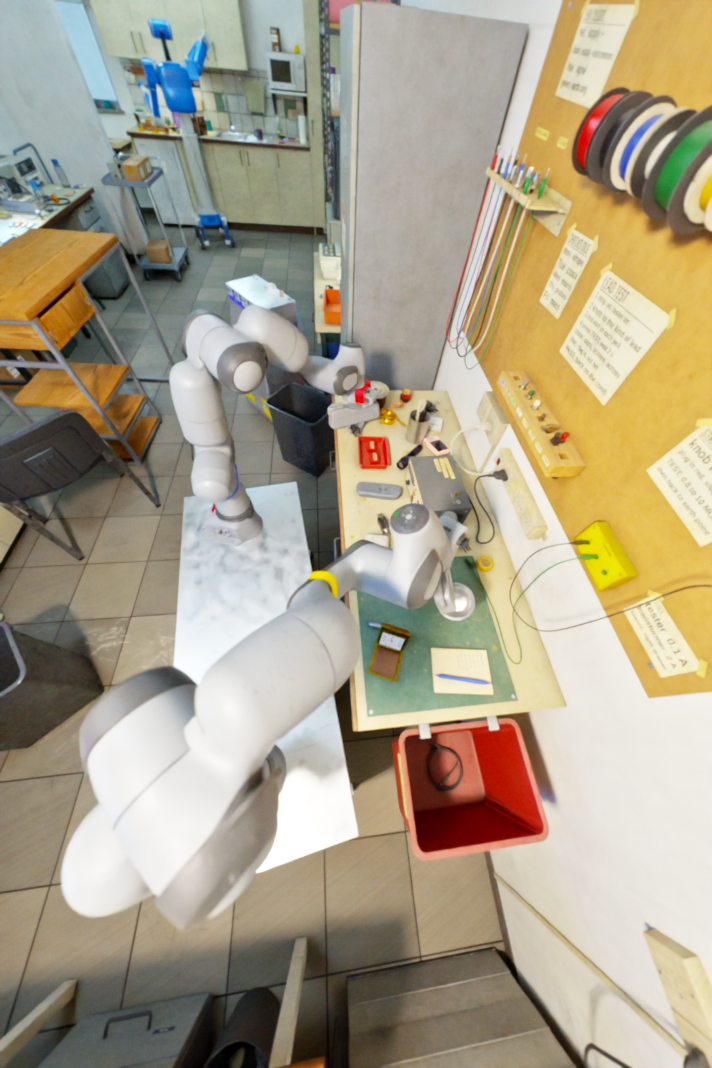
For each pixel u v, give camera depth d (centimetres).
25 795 129.2
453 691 77.5
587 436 66.7
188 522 121.1
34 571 179.3
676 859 54.4
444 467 104.4
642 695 59.1
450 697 77.5
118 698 29.5
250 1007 98.2
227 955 110.7
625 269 56.7
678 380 49.0
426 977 105.7
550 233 74.6
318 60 369.0
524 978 104.2
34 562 182.2
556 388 75.0
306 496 221.1
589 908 74.6
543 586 85.7
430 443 123.2
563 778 81.4
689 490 48.1
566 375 71.7
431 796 95.2
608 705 66.7
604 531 61.3
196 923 23.9
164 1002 101.0
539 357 80.4
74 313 167.9
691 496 47.9
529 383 82.5
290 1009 83.9
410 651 82.7
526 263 83.8
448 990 99.9
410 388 160.4
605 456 62.6
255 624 102.4
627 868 64.0
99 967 107.5
